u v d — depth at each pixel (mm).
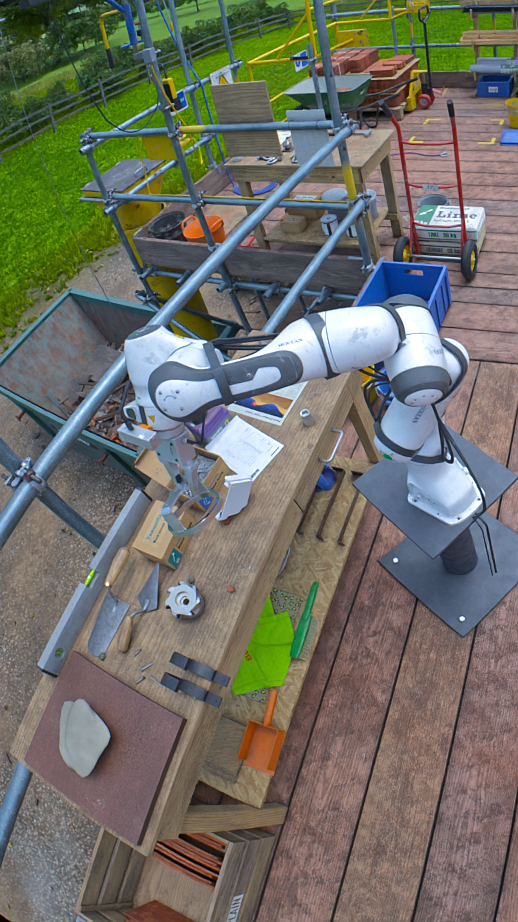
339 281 3114
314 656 1291
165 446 732
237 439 1259
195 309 4180
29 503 718
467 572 1606
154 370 646
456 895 574
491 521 1804
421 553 1679
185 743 532
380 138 3119
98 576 796
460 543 1453
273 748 827
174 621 776
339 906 484
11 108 14582
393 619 1449
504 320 2845
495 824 809
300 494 1189
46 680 531
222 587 878
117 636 701
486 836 770
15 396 3602
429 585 1565
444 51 19224
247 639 852
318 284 3191
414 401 829
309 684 1195
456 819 821
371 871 623
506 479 1321
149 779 423
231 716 916
